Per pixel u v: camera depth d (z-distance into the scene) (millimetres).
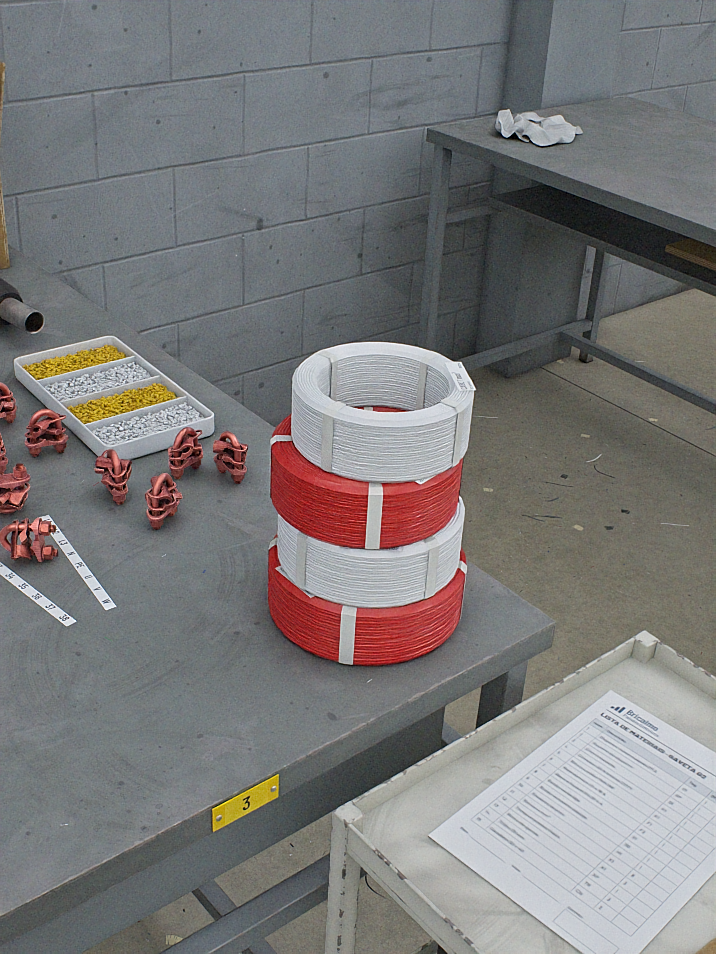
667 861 1050
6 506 1338
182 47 2608
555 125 2960
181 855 1077
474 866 1036
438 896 1008
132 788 999
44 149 2504
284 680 1130
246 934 1145
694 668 1258
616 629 2596
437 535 1110
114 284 2769
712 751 1176
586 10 3173
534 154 2796
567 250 3581
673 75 3783
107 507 1375
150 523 1336
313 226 3086
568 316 3733
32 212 2551
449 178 3021
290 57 2805
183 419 1529
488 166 3413
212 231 2885
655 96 3770
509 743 1176
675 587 2744
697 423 3469
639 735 1192
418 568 1103
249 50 2723
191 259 2881
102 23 2461
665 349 3920
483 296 3638
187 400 1574
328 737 1066
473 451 3253
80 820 965
